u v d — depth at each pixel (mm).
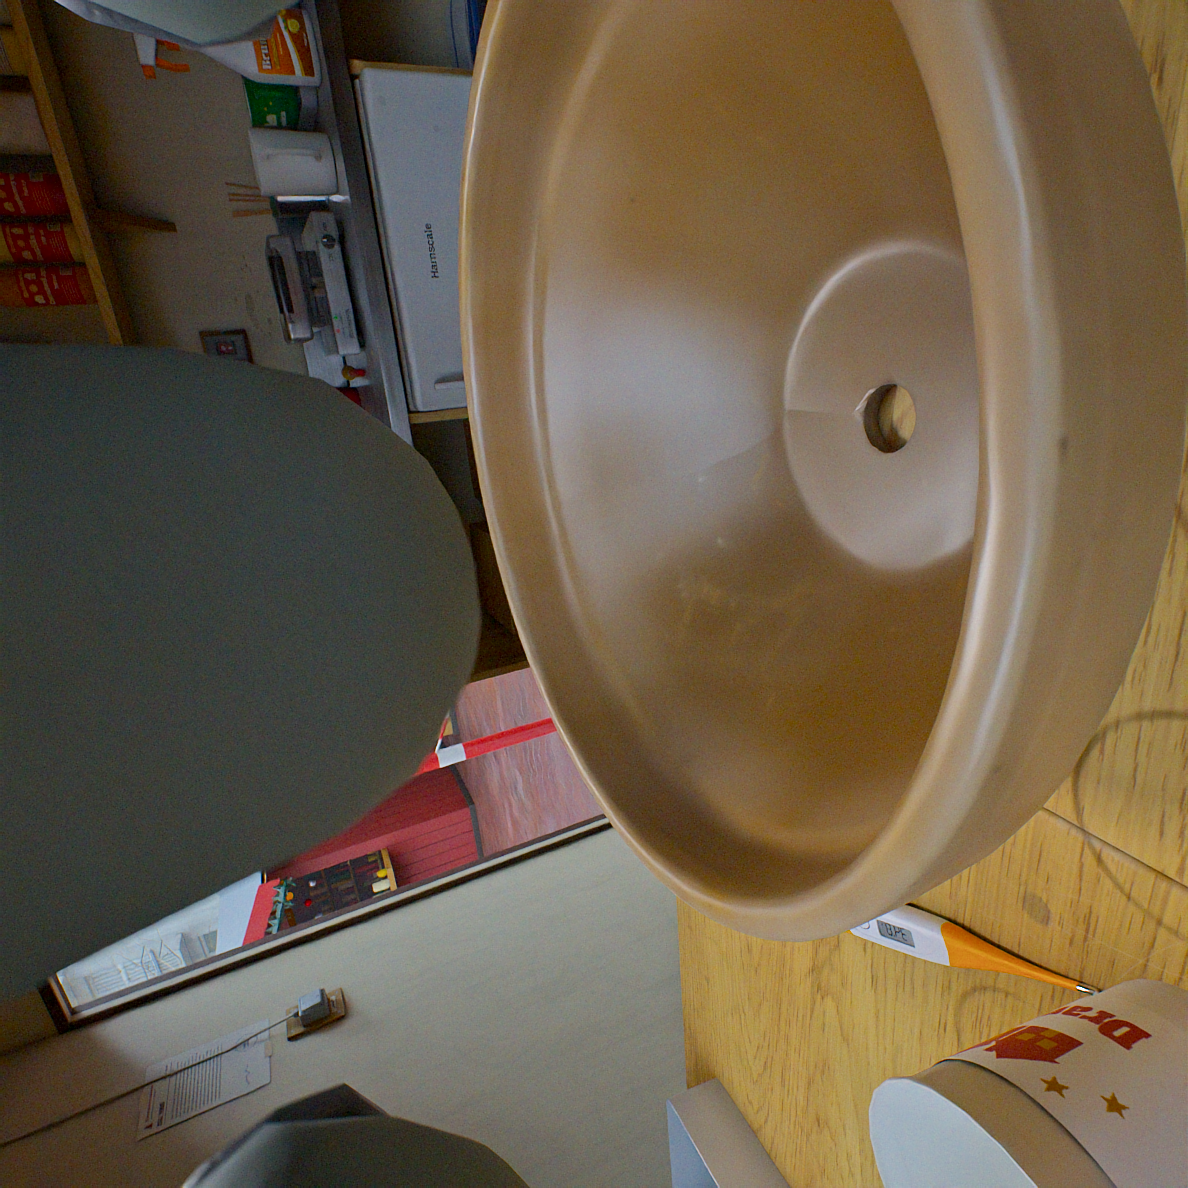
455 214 1270
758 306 289
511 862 2502
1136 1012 207
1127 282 91
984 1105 180
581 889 2368
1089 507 94
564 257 290
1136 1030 200
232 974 2144
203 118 1562
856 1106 397
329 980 2097
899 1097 213
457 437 2001
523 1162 1591
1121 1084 184
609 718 307
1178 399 99
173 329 1647
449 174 1247
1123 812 221
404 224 1239
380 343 1306
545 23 210
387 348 1313
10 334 1525
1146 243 93
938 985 315
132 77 1492
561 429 332
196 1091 1801
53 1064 1906
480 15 1531
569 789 4095
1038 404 88
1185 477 186
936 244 225
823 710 258
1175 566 193
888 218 233
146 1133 1711
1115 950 234
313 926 2269
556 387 325
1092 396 90
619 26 208
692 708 295
